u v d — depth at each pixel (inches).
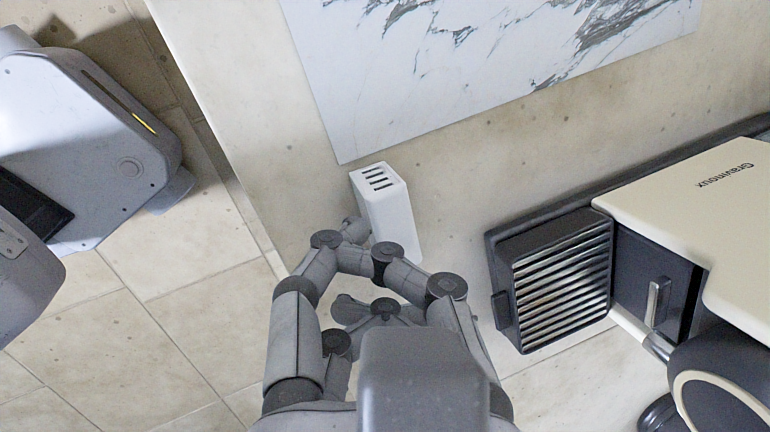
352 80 9.26
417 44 9.32
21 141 29.16
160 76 38.15
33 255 13.92
